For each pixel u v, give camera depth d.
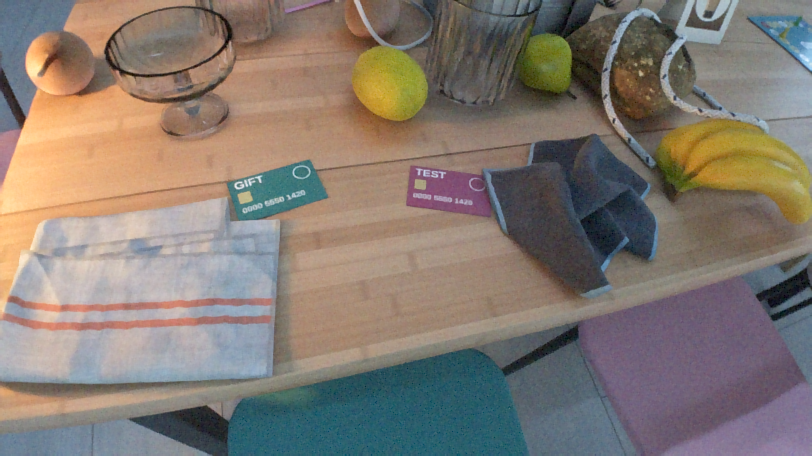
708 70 0.642
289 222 0.397
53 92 0.439
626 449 0.991
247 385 0.315
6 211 0.370
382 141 0.470
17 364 0.281
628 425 0.593
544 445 0.984
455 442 0.560
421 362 0.618
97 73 0.493
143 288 0.336
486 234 0.412
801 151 0.554
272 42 0.556
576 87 0.566
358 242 0.392
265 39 0.558
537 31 0.621
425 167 0.453
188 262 0.354
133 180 0.406
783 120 0.592
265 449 0.531
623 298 0.388
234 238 0.376
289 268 0.370
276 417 0.555
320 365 0.326
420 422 0.571
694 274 0.410
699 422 0.600
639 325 0.686
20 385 0.287
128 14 0.571
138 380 0.297
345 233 0.396
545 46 0.498
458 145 0.478
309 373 0.327
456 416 0.580
